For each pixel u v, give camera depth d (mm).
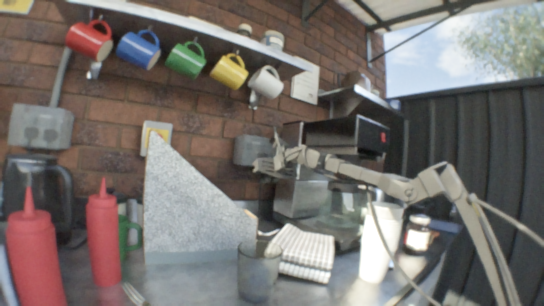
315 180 768
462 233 897
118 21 427
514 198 693
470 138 926
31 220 133
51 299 134
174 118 661
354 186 608
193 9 659
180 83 663
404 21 1060
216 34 505
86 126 505
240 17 776
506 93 745
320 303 301
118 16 405
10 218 120
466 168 935
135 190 597
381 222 364
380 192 716
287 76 804
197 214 406
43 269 133
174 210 384
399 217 363
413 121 1249
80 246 346
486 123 848
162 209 373
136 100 587
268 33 706
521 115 684
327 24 1074
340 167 408
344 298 315
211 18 702
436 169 254
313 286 357
